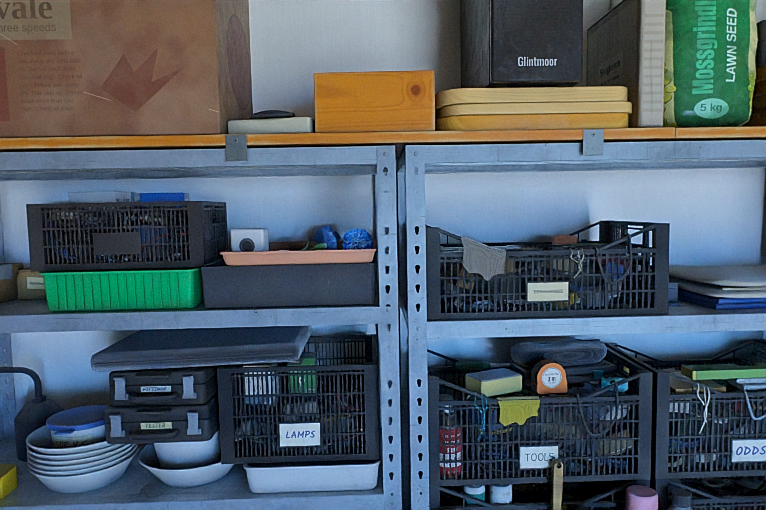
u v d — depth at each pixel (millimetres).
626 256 1208
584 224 1583
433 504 1307
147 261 1259
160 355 1229
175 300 1191
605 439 1307
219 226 1411
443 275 1267
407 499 1613
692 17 1179
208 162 1149
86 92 1123
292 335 1319
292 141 1138
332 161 1156
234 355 1232
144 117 1130
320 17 1515
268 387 1229
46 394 1579
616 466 1314
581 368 1402
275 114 1161
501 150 1164
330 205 1558
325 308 1181
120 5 1111
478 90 1157
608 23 1309
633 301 1271
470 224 1574
